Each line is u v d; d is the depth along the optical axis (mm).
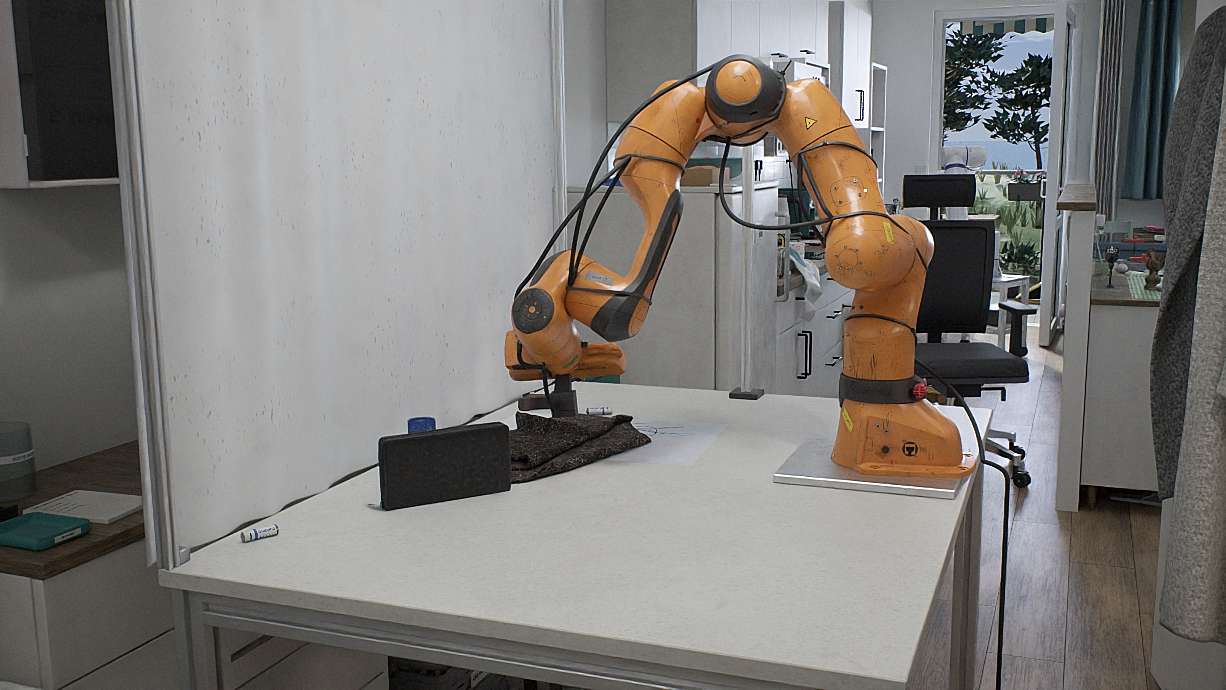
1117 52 7986
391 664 2696
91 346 1990
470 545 1536
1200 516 2162
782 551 1500
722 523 1613
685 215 3401
